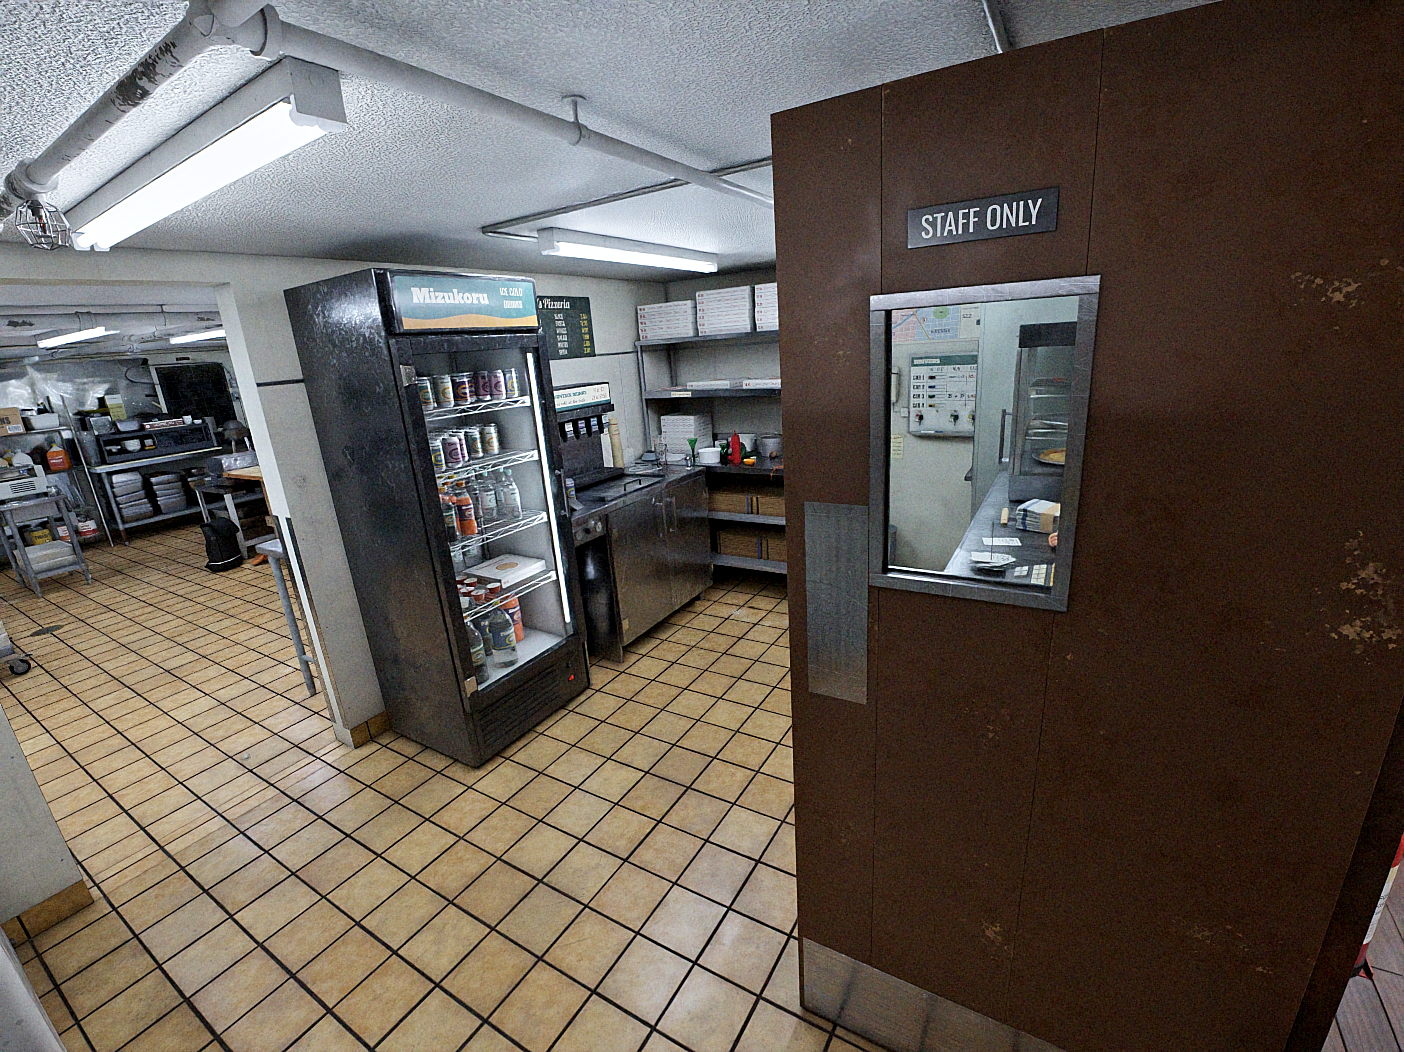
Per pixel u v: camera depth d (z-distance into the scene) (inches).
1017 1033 47.84
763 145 57.86
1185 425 31.75
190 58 27.55
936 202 34.83
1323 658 31.31
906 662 43.94
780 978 63.67
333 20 31.00
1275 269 28.18
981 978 48.21
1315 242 27.19
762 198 68.80
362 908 75.38
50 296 104.43
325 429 94.41
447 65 37.16
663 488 137.45
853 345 39.59
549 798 92.91
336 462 95.40
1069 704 38.84
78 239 58.87
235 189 57.17
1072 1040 45.48
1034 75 30.82
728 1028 59.16
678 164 54.62
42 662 151.21
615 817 88.16
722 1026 59.38
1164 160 29.16
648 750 102.63
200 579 208.65
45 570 203.92
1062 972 44.33
